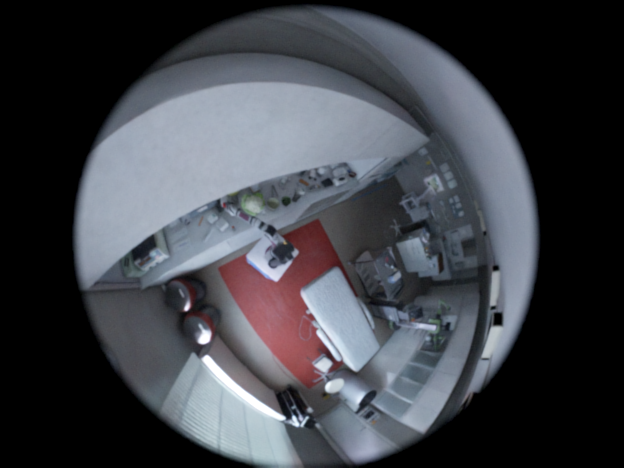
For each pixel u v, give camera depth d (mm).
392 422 735
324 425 1334
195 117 185
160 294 1002
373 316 2631
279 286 2201
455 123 411
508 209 173
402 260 3537
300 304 2253
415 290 3595
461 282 2867
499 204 282
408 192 4379
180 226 1008
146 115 82
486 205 720
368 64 487
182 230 999
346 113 430
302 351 2042
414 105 1121
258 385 1364
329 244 2720
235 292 1924
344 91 334
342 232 2903
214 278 1848
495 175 213
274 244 942
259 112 286
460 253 3223
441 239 3474
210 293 1767
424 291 3846
